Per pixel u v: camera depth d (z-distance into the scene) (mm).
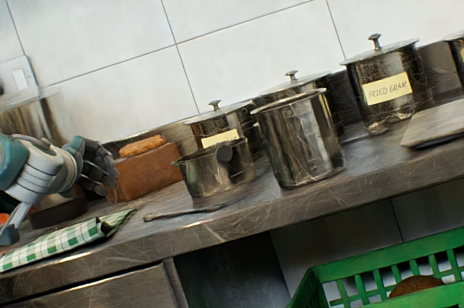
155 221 1916
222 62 2377
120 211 2161
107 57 2426
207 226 1781
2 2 2453
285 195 1759
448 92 2263
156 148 2295
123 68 2423
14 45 2464
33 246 1906
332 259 2399
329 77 2310
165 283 1812
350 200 1728
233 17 2357
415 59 2138
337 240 2390
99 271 1830
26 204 1690
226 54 2373
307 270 2215
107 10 2409
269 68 2359
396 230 2361
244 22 2354
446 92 2264
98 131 2457
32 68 2464
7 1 2450
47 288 1854
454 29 2269
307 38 2333
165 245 1800
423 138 1738
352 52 2319
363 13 2301
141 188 2266
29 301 1866
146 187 2271
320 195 1736
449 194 2326
